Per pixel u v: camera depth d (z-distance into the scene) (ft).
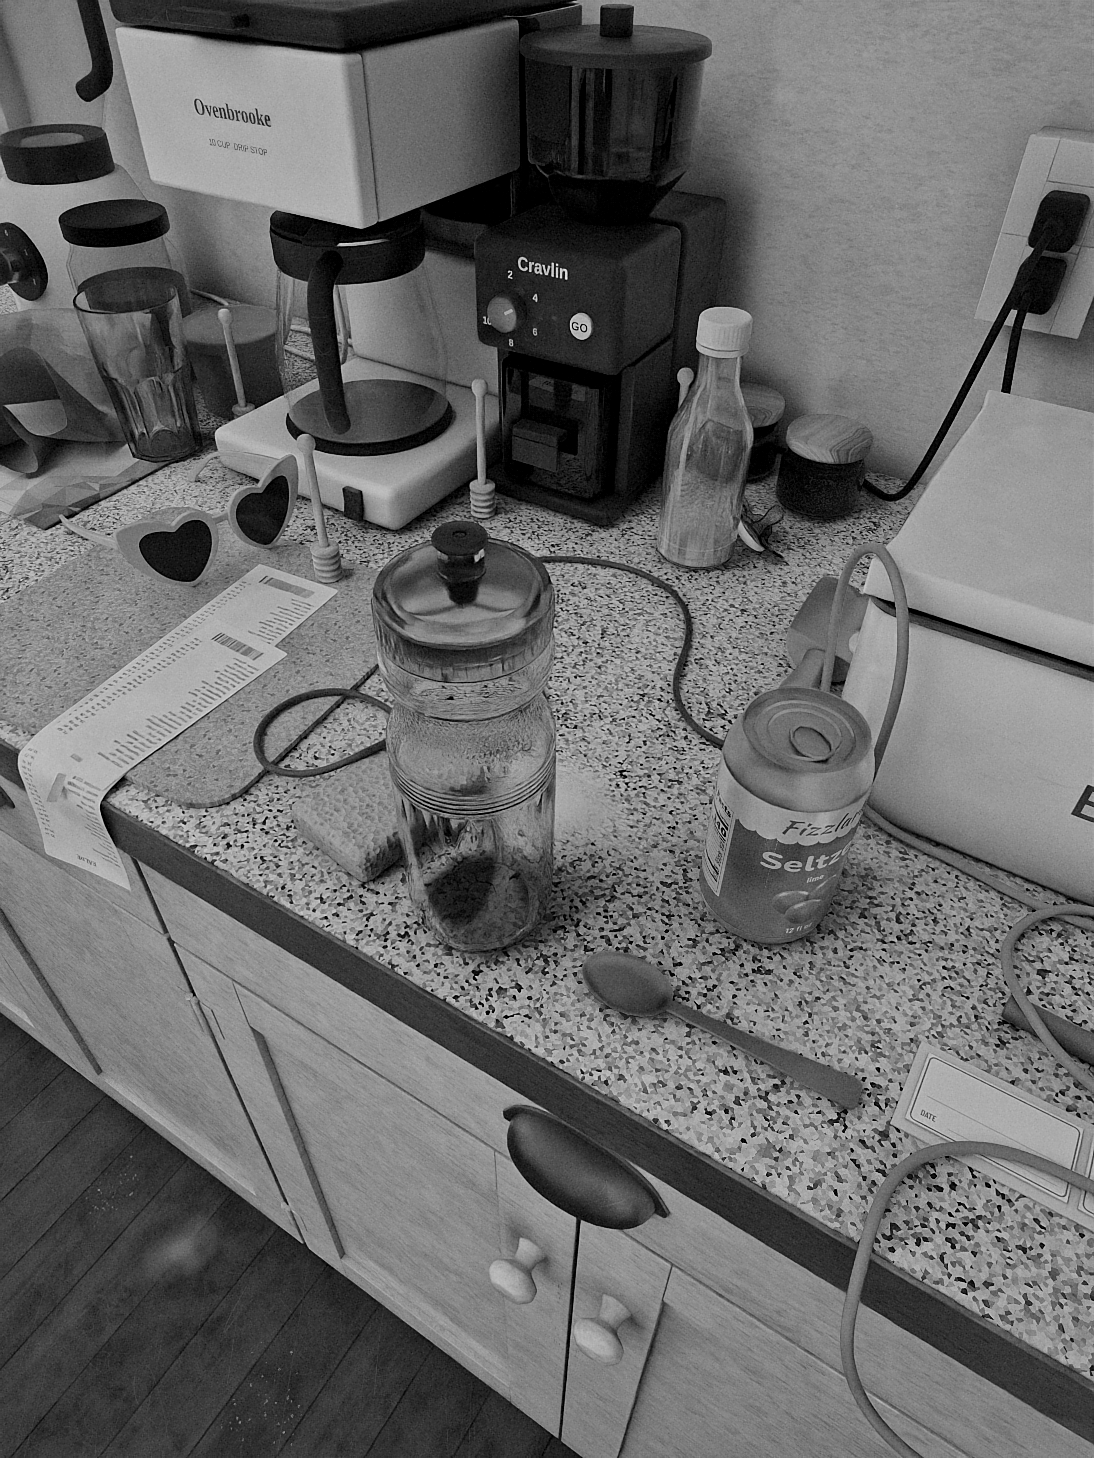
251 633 2.151
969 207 2.247
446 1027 1.535
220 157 2.057
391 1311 3.861
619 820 1.771
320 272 2.120
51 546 2.441
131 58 2.036
